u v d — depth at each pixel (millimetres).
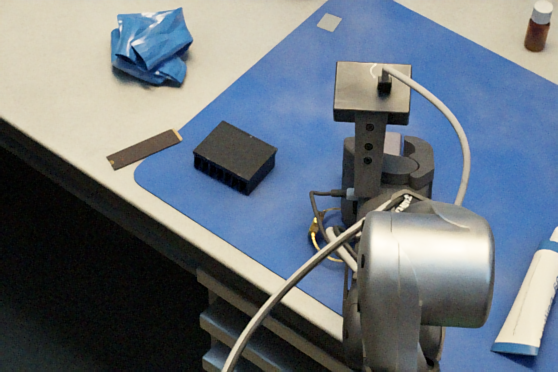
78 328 2156
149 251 2272
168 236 1191
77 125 1262
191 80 1310
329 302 1122
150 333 2154
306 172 1226
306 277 1140
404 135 1263
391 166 1084
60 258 2256
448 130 1269
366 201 1060
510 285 1141
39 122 1263
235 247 1162
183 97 1293
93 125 1262
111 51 1316
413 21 1379
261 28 1367
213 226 1177
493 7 1402
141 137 1253
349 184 1128
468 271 657
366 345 686
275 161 1234
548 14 1312
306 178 1221
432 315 668
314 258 741
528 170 1236
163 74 1290
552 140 1264
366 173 1042
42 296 2199
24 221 2311
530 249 1170
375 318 667
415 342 670
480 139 1262
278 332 1225
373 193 1052
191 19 1374
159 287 2219
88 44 1342
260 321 723
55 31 1354
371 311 665
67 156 1234
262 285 1136
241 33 1361
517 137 1266
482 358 1087
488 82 1318
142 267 2248
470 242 663
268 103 1288
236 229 1175
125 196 1202
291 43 1349
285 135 1258
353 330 875
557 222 1192
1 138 2048
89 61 1324
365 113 1011
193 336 2152
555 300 1131
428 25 1375
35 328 2154
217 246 1164
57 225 2307
